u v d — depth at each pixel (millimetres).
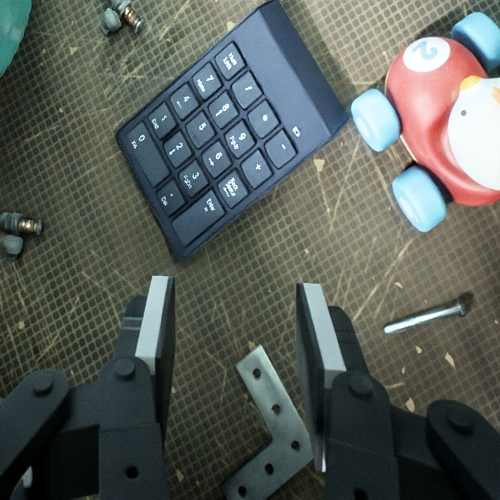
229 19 363
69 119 368
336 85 349
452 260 328
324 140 322
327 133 322
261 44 334
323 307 146
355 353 136
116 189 358
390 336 327
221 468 330
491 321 322
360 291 332
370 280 333
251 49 335
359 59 350
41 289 356
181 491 331
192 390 337
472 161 269
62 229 359
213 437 332
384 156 340
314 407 129
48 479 117
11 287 358
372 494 88
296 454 322
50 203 362
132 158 347
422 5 349
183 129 341
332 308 153
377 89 346
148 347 134
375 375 326
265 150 329
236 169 336
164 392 137
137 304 158
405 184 315
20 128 371
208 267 345
